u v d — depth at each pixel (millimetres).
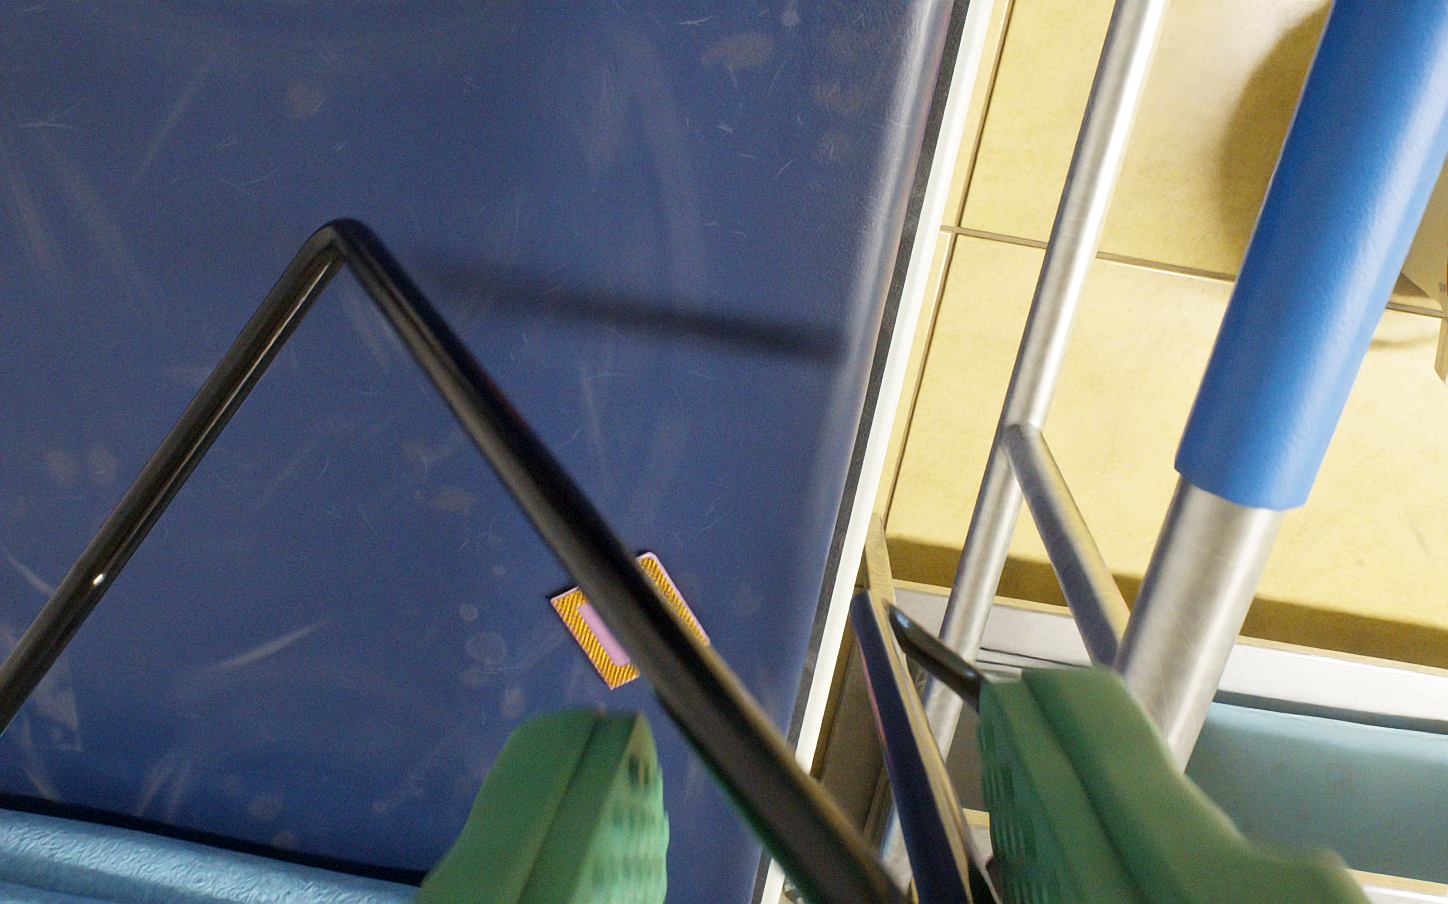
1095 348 1305
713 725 92
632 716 100
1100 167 379
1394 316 1279
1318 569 1405
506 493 499
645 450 489
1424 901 959
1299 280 226
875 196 446
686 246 455
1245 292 235
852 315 464
